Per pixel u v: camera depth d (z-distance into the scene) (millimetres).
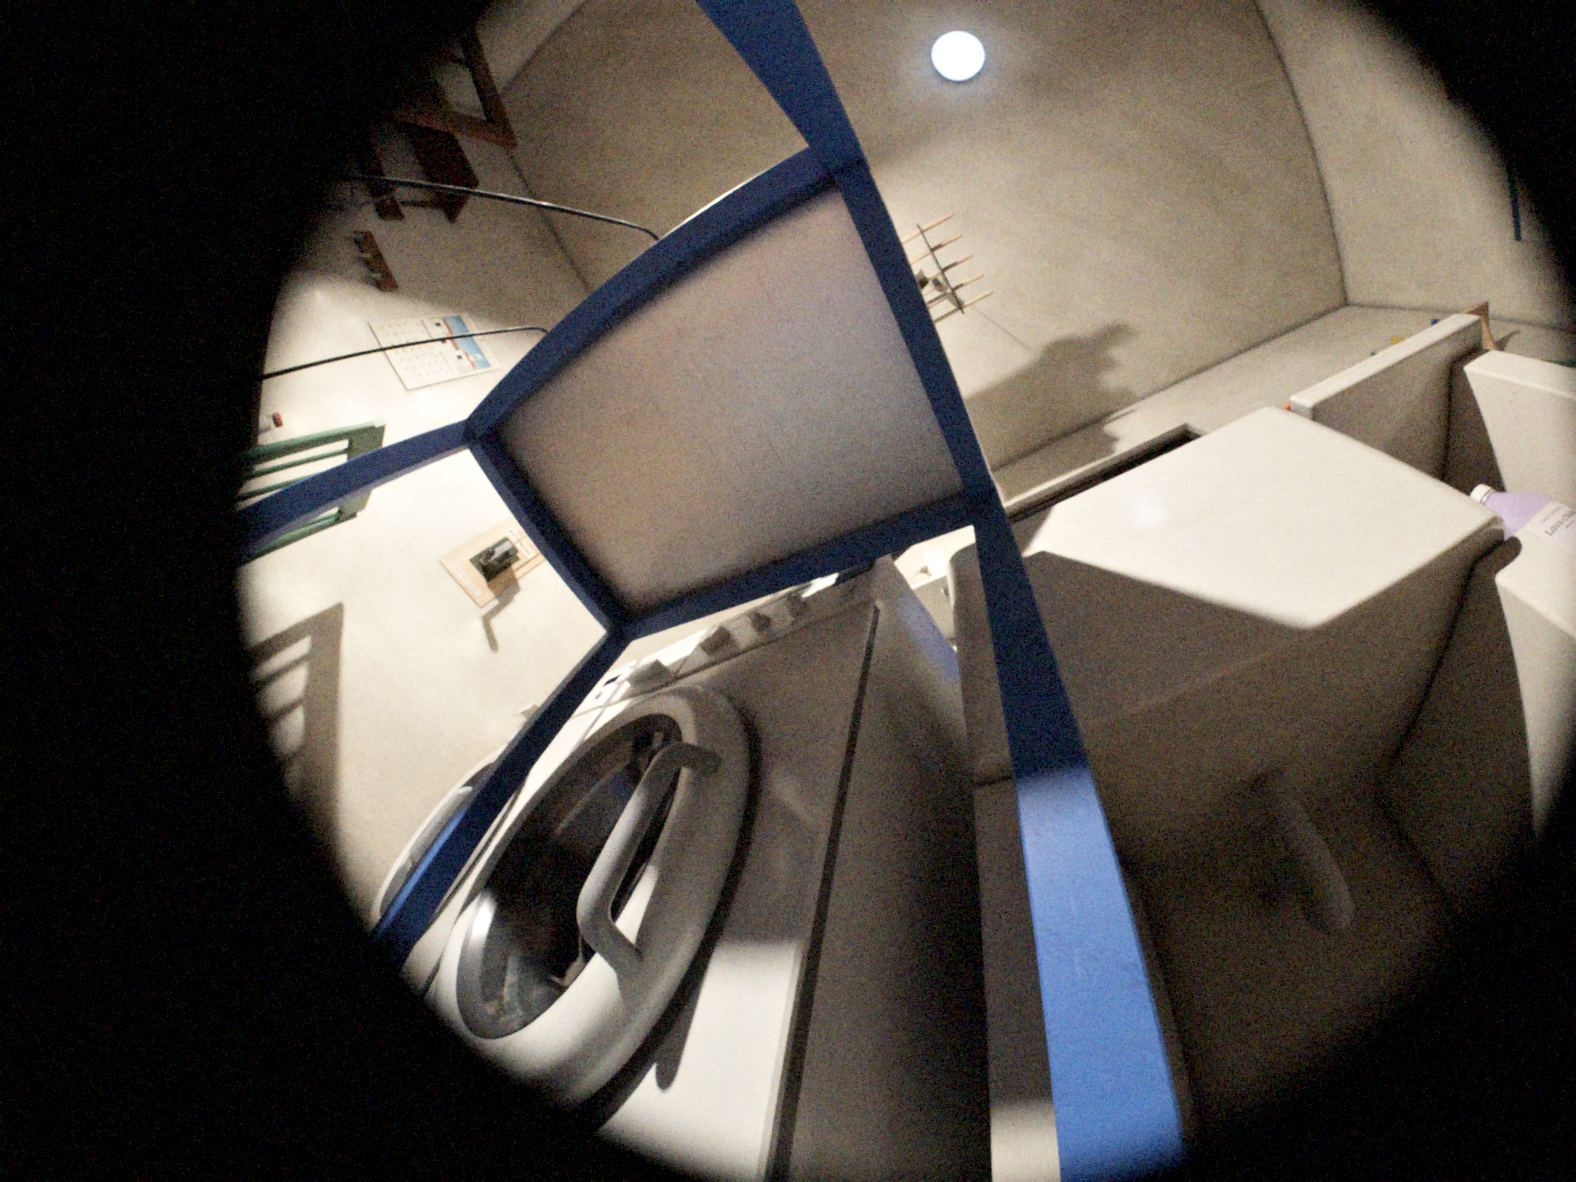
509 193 1392
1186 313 1851
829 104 204
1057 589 427
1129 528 443
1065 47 1285
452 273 1073
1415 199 1013
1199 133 1419
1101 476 1771
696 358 417
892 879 271
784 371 425
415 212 909
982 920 233
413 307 910
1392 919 281
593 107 1354
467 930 210
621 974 146
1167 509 434
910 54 1335
